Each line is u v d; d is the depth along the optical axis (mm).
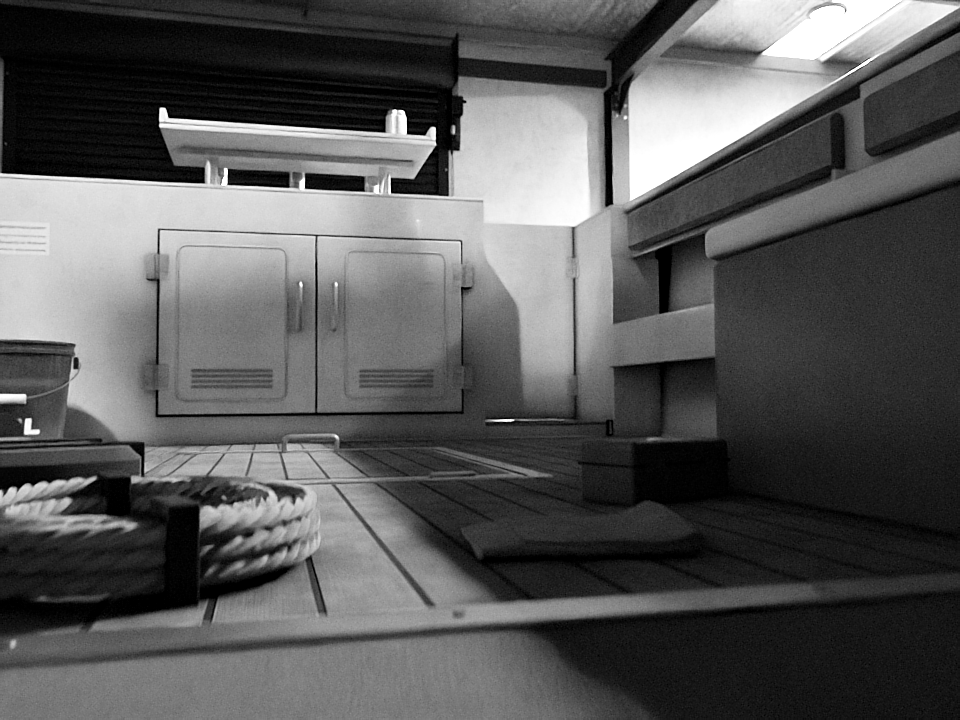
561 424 2676
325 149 2650
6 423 1006
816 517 850
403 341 2552
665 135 9029
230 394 2425
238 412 2428
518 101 8651
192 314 2411
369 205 2563
